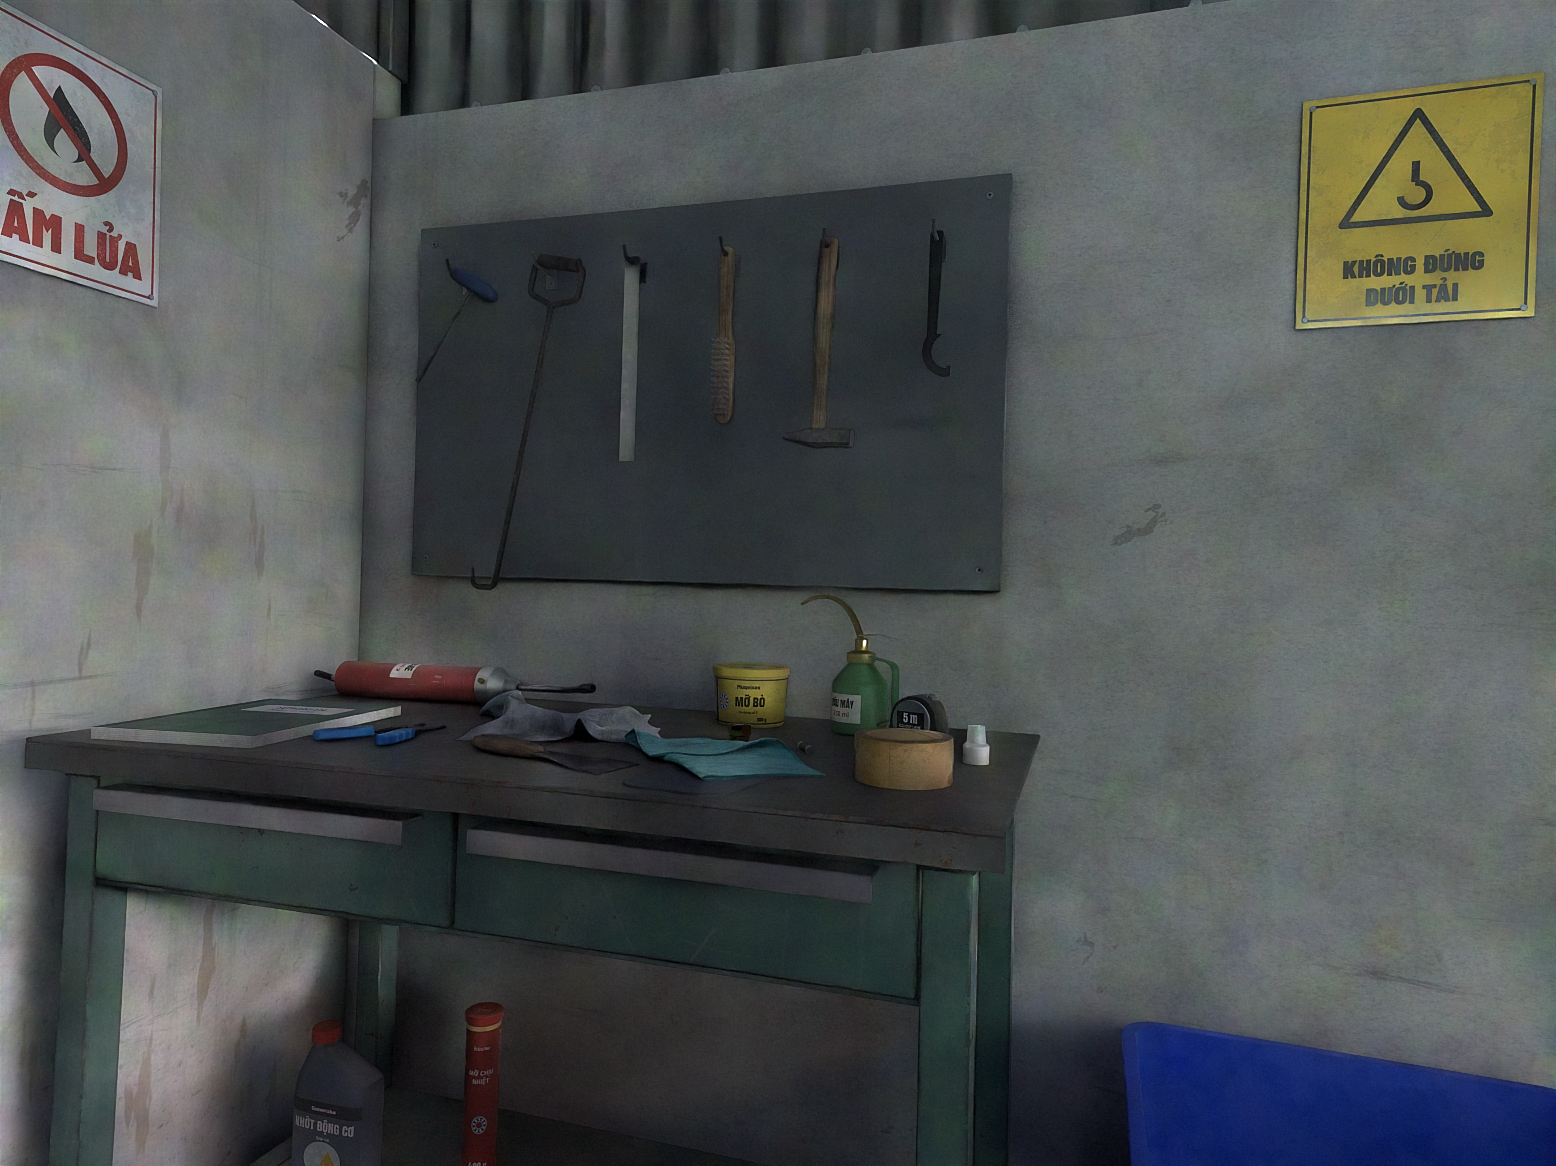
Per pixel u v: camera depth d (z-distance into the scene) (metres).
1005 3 1.552
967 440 1.451
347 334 1.750
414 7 1.874
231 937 1.549
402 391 1.778
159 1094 1.441
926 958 0.893
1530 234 1.266
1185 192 1.390
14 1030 1.248
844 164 1.539
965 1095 0.880
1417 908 1.292
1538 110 1.267
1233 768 1.358
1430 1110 1.200
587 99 1.676
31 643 1.250
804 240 1.532
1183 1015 1.372
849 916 0.912
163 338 1.412
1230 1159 1.260
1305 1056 1.241
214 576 1.499
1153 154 1.404
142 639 1.391
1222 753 1.362
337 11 1.754
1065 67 1.442
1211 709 1.367
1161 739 1.386
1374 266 1.316
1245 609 1.357
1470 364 1.285
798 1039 1.536
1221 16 1.381
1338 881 1.318
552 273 1.662
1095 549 1.416
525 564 1.670
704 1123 1.580
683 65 1.723
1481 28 1.290
